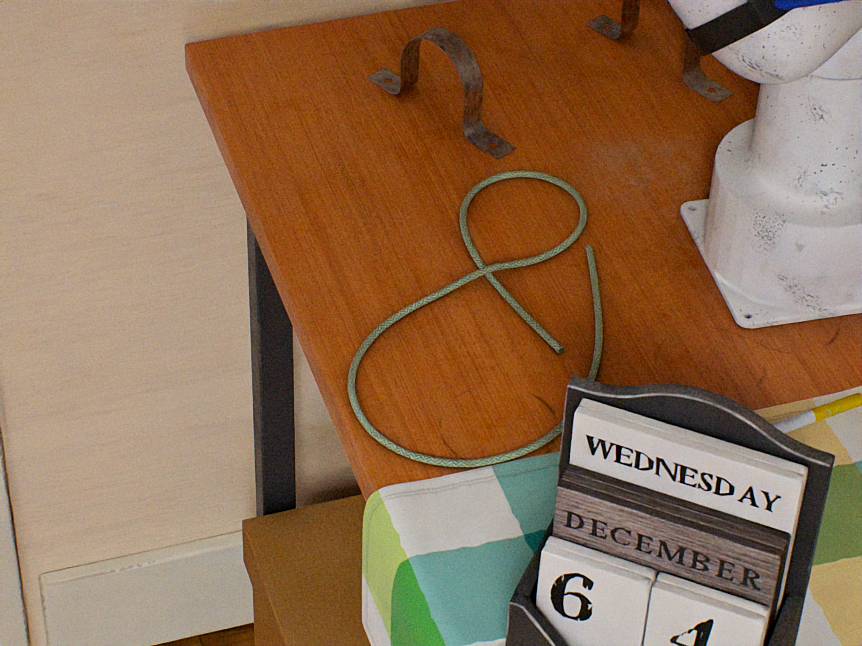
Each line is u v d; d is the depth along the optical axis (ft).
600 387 3.731
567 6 5.656
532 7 5.648
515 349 4.681
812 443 4.492
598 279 4.859
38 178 5.825
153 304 6.232
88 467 6.563
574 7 5.654
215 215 6.094
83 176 5.867
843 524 4.326
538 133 5.250
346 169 5.126
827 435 4.510
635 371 4.641
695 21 4.166
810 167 4.613
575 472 3.756
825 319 4.781
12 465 6.461
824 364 4.674
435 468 4.412
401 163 5.149
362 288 4.814
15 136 5.716
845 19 4.166
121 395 6.418
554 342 4.678
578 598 3.796
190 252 6.152
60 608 6.831
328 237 4.940
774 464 3.618
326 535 6.294
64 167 5.829
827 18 4.121
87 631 6.938
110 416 6.458
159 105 5.796
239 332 6.404
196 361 6.424
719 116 5.321
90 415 6.430
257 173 5.105
